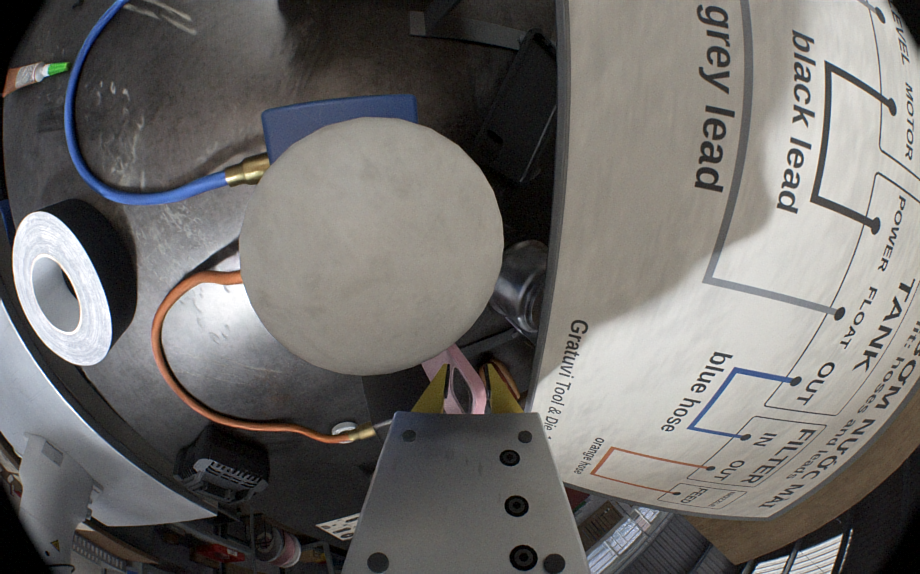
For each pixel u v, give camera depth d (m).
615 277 0.107
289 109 0.103
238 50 0.114
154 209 0.126
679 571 2.194
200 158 0.134
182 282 0.152
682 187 0.078
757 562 1.422
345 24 0.143
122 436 0.146
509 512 0.064
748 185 0.063
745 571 1.442
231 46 0.109
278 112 0.100
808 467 0.071
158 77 0.086
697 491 0.135
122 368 0.136
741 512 0.118
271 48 0.127
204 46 0.097
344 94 0.172
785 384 0.076
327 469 0.342
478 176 0.062
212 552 0.726
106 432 0.121
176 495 0.190
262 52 0.125
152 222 0.128
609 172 0.089
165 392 0.174
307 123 0.110
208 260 0.168
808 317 0.062
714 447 0.113
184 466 0.179
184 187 0.112
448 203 0.053
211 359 0.196
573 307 0.124
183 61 0.093
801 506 0.082
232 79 0.123
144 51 0.066
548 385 0.157
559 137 0.083
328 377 0.276
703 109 0.061
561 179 0.090
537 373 0.142
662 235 0.089
